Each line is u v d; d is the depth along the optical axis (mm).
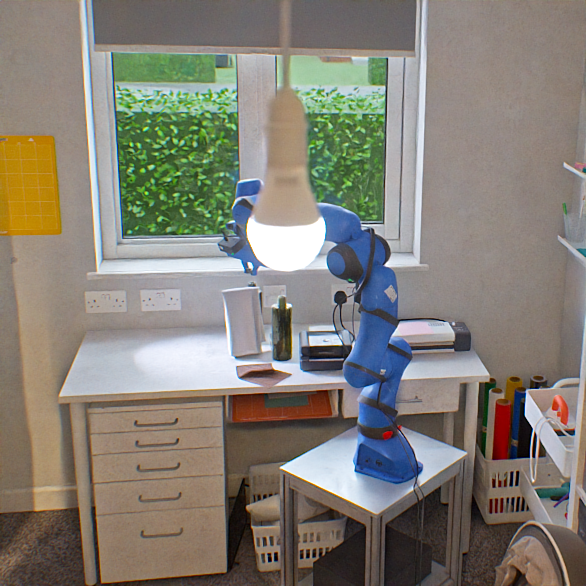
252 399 3182
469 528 3322
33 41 3065
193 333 3381
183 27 3200
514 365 3759
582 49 3435
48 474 3507
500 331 3703
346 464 2799
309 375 3063
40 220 3231
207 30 3218
